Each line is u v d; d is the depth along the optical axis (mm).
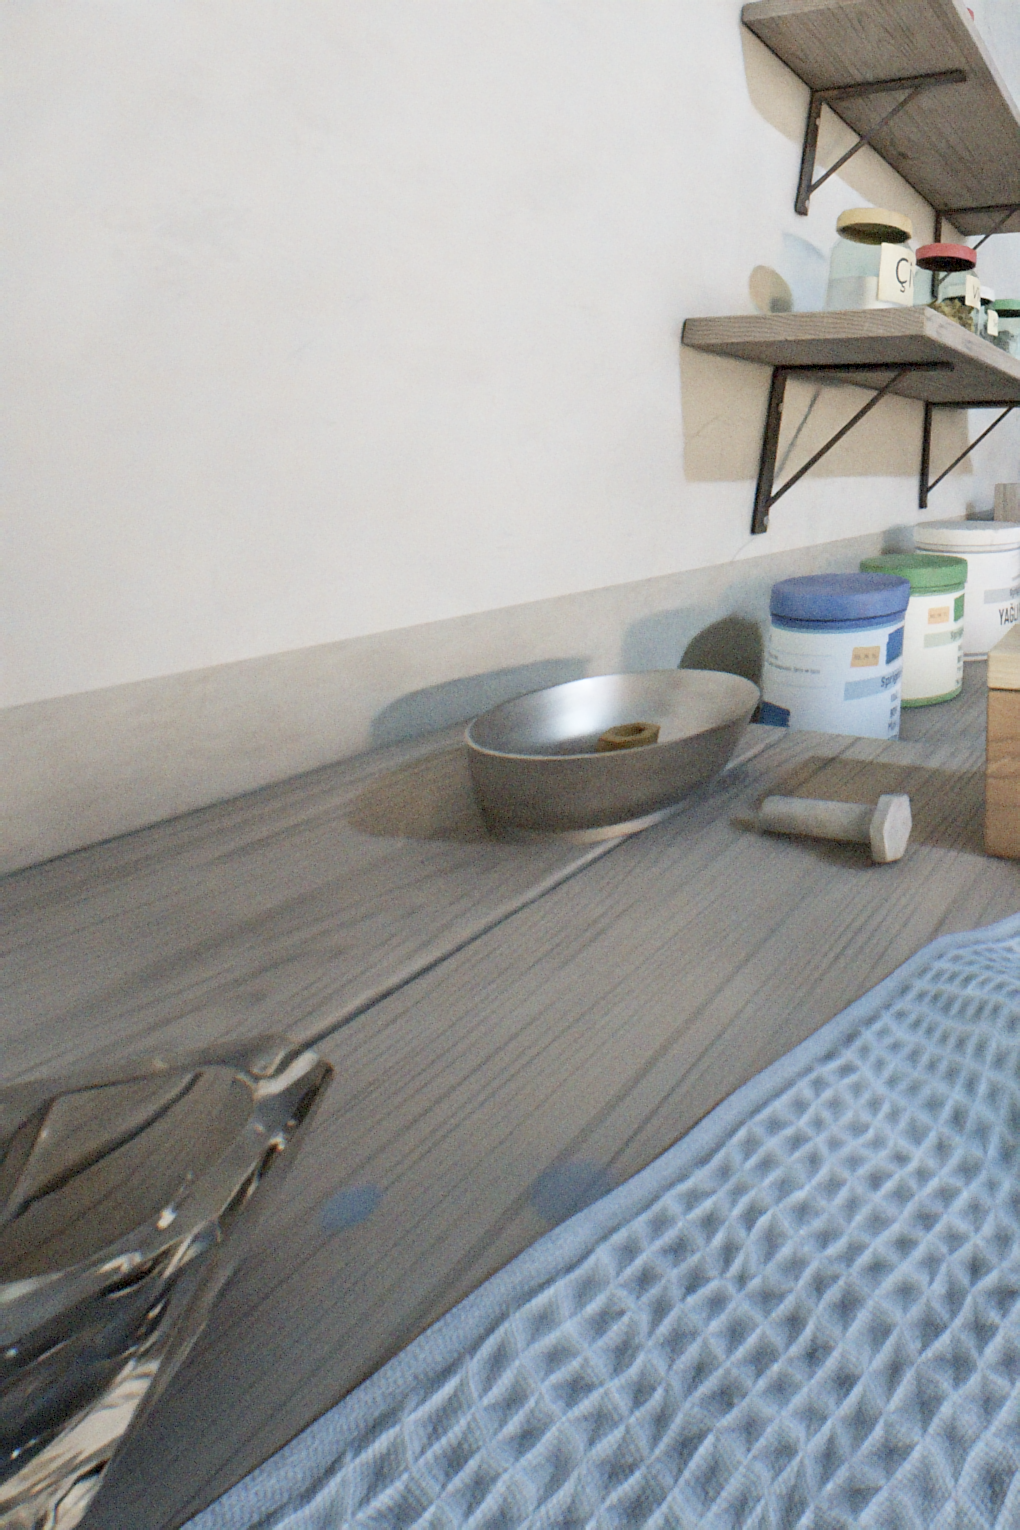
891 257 593
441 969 185
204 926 200
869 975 184
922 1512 87
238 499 289
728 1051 160
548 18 452
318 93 327
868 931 201
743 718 287
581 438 451
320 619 312
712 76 610
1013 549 799
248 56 303
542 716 309
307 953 190
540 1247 115
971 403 1002
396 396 349
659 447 516
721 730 274
